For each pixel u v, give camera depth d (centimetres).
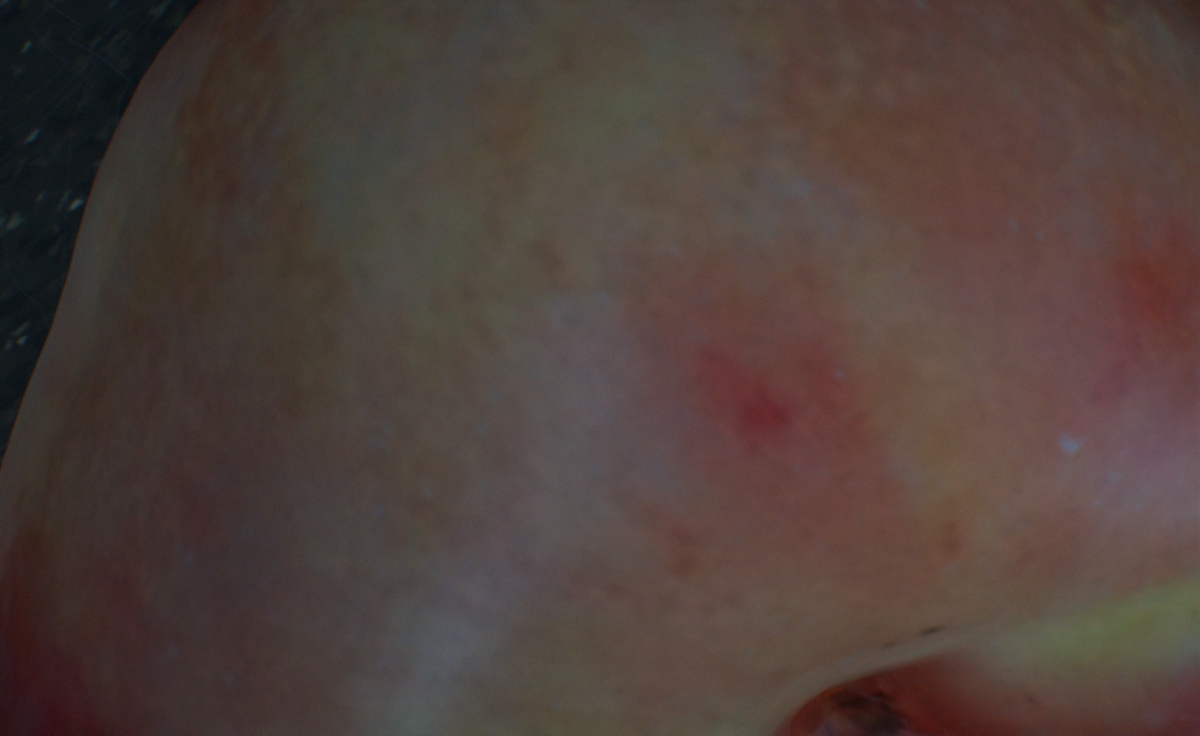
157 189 12.6
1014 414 10.9
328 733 11.3
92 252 13.3
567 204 10.8
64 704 12.2
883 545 11.0
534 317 10.8
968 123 11.0
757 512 10.8
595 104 10.9
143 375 12.4
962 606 11.5
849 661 11.7
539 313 10.8
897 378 10.7
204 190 12.1
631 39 11.0
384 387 11.1
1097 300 11.1
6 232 25.8
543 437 10.8
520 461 10.9
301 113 11.6
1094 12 11.6
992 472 11.0
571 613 11.0
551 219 10.8
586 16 11.1
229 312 11.7
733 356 10.7
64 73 24.4
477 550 11.0
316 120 11.5
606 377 10.7
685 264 10.7
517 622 11.1
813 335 10.7
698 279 10.7
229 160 11.9
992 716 12.6
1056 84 11.3
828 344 10.7
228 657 11.5
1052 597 11.7
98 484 12.4
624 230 10.7
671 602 11.0
